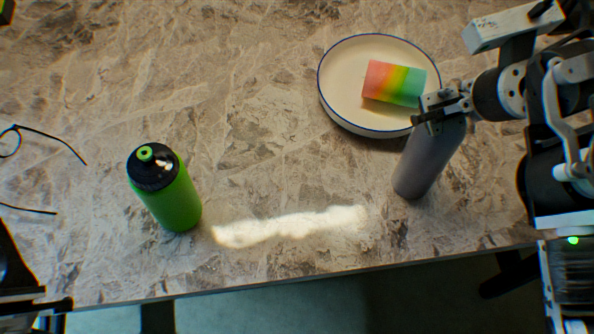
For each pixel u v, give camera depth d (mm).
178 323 1291
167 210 584
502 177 720
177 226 640
